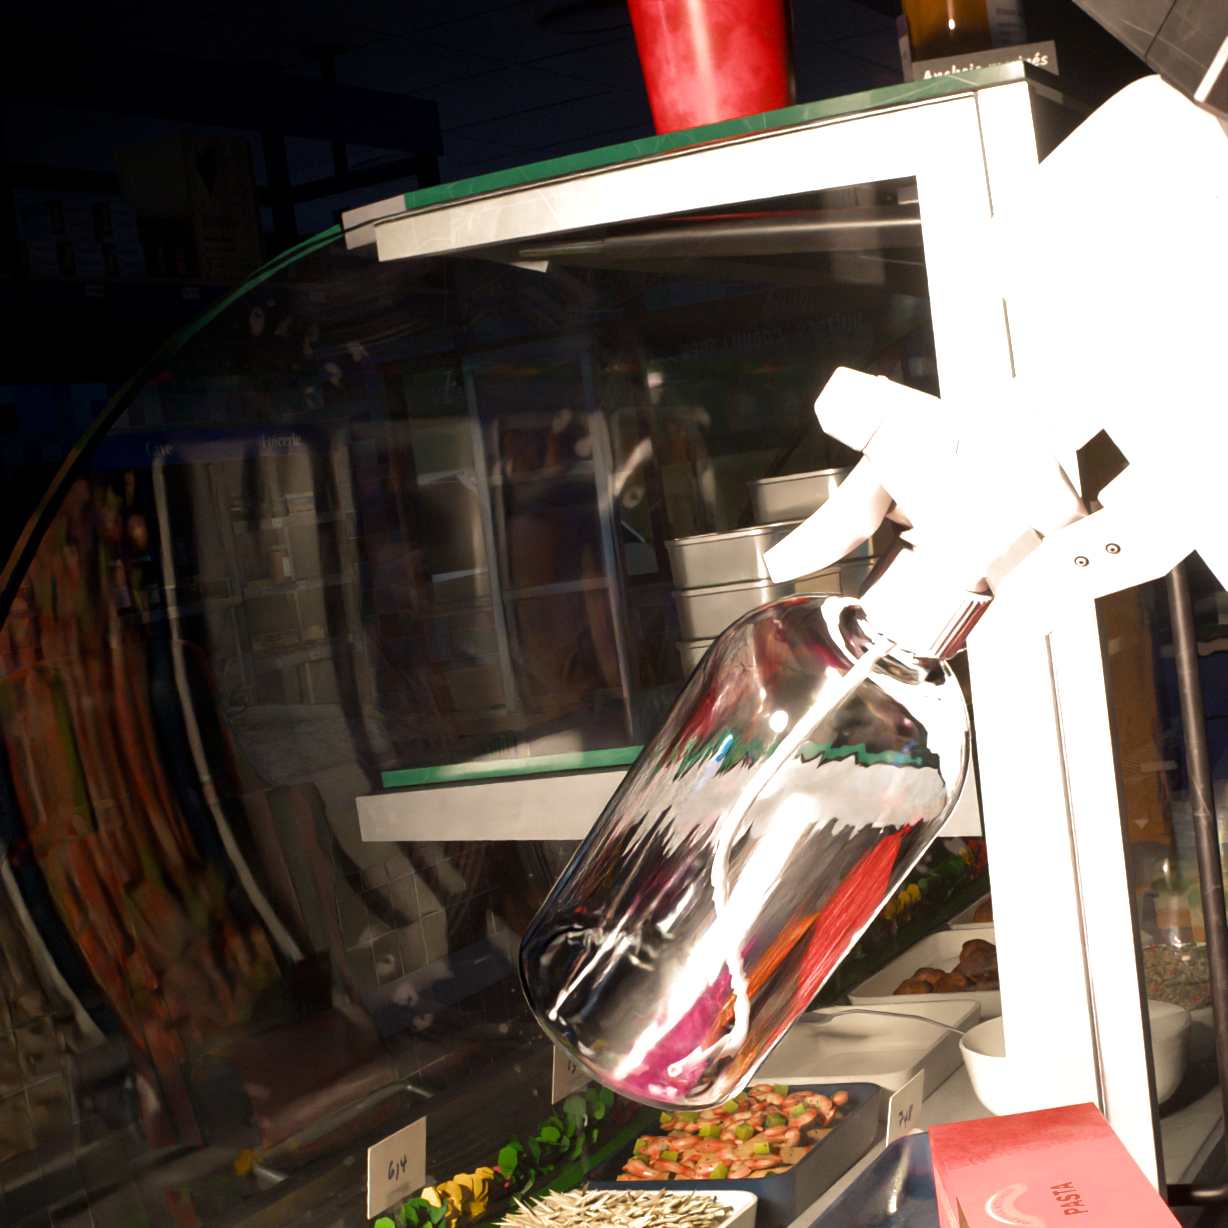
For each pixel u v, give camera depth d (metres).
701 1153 1.711
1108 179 0.601
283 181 5.263
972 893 2.833
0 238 3.775
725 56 1.037
